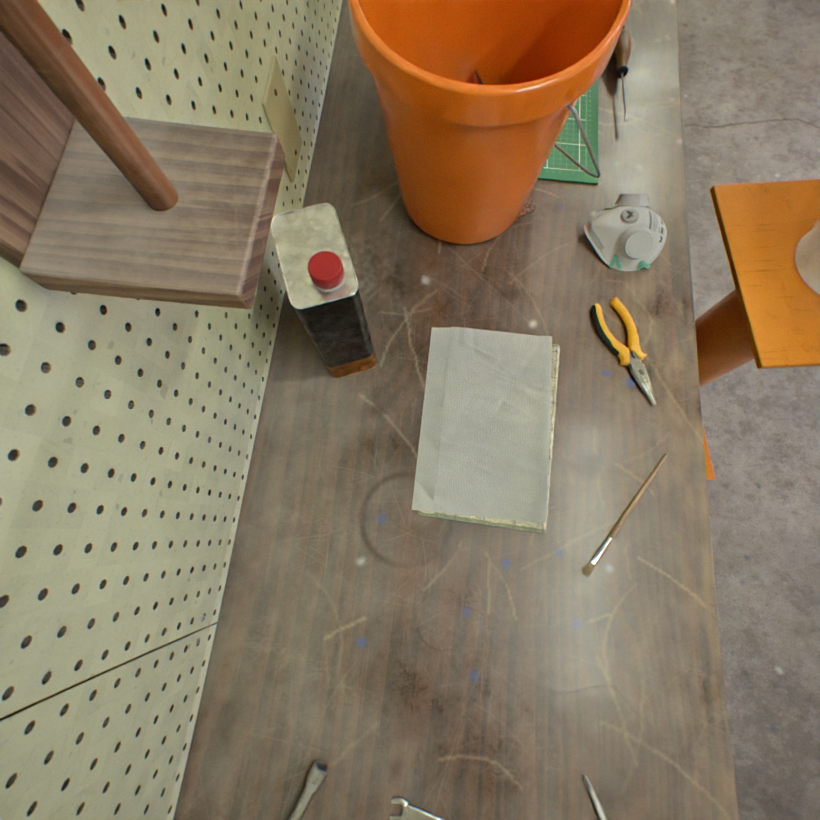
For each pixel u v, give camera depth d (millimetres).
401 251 654
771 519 1453
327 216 444
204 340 426
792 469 1499
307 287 422
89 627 315
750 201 775
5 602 251
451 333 609
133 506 346
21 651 264
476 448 566
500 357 600
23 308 244
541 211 677
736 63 1981
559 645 516
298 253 432
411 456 572
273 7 514
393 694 499
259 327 552
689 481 569
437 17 541
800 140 1872
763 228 761
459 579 533
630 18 786
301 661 507
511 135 442
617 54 732
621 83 747
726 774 486
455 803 474
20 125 217
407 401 592
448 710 496
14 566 253
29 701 274
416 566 536
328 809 471
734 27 2036
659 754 489
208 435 451
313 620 518
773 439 1526
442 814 471
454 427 573
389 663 508
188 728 472
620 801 477
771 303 723
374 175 690
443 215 588
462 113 403
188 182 234
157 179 214
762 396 1567
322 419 584
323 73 710
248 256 224
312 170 690
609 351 616
